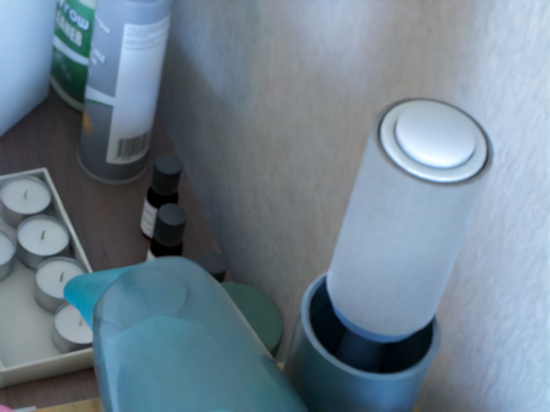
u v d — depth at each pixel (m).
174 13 1.278
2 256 1.124
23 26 1.163
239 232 1.217
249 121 1.161
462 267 0.892
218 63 1.202
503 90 0.821
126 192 1.201
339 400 0.791
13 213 1.151
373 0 0.944
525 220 0.821
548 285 0.810
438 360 0.938
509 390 0.864
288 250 1.130
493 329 0.870
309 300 0.801
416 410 0.903
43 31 1.194
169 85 1.317
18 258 1.144
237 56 1.163
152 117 1.174
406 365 0.839
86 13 1.175
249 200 1.186
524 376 0.847
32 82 1.222
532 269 0.822
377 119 0.711
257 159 1.158
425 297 0.746
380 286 0.739
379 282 0.738
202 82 1.242
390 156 0.697
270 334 0.999
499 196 0.842
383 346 0.801
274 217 1.145
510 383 0.862
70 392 1.078
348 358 0.807
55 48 1.230
